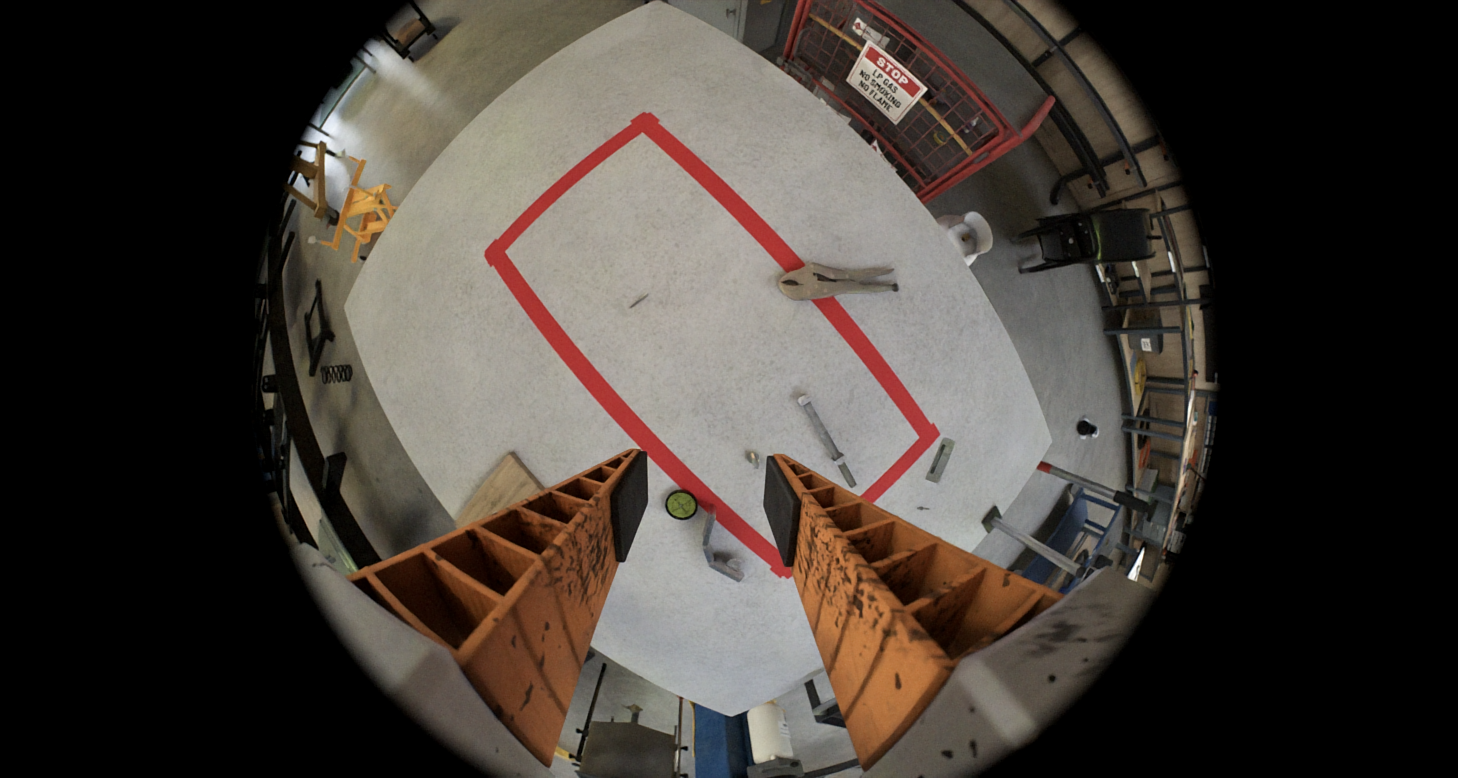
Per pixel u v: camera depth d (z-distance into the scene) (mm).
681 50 540
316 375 1116
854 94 810
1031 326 1492
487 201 522
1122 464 1715
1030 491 1540
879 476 599
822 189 574
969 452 617
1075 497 1451
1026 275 1481
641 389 561
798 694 1466
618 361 556
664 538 571
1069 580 1428
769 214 568
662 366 562
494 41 1162
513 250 533
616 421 559
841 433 590
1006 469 631
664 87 542
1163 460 1369
